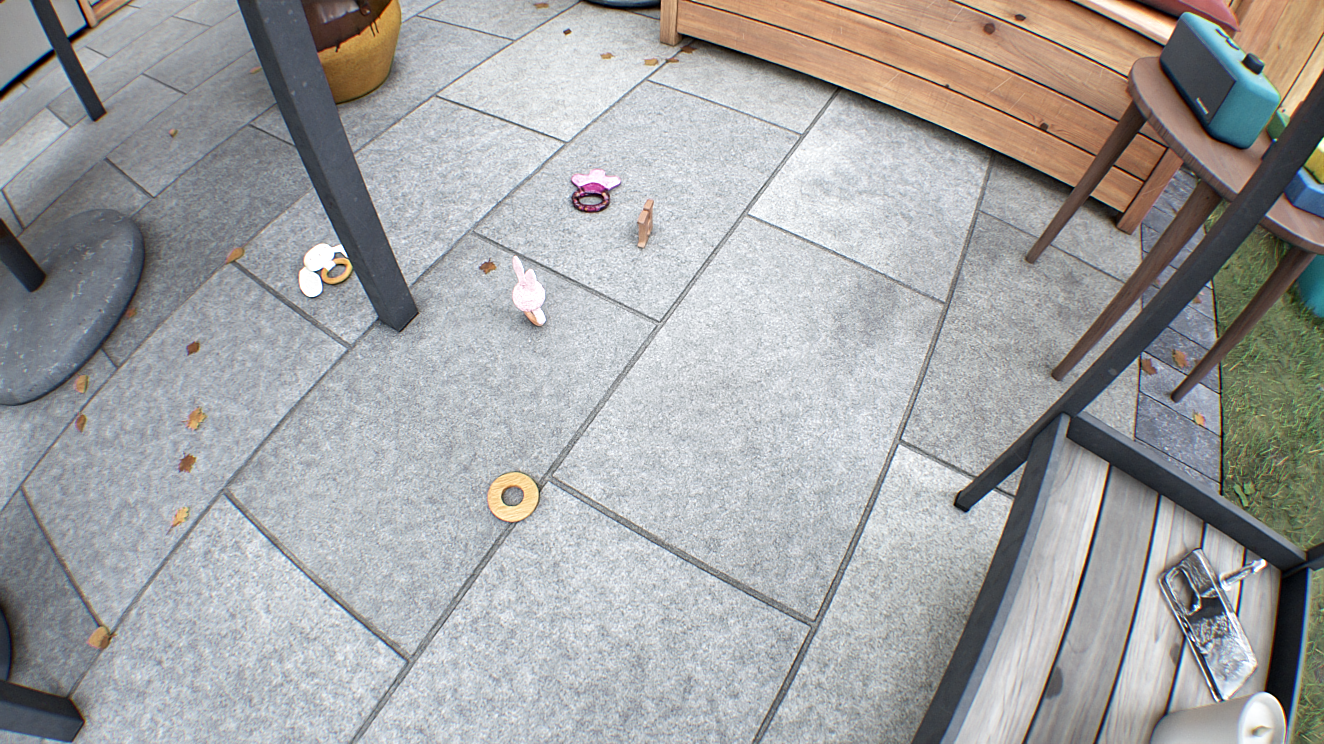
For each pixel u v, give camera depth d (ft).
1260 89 1.774
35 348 2.634
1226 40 1.978
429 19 5.168
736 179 3.885
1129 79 2.313
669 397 2.946
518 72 4.563
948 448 2.844
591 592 2.397
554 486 2.657
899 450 2.829
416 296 3.226
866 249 3.588
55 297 2.820
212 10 5.645
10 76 4.907
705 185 3.835
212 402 2.765
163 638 2.052
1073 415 1.898
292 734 1.928
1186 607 1.618
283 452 2.645
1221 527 1.762
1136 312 3.444
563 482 2.672
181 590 2.194
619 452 2.768
